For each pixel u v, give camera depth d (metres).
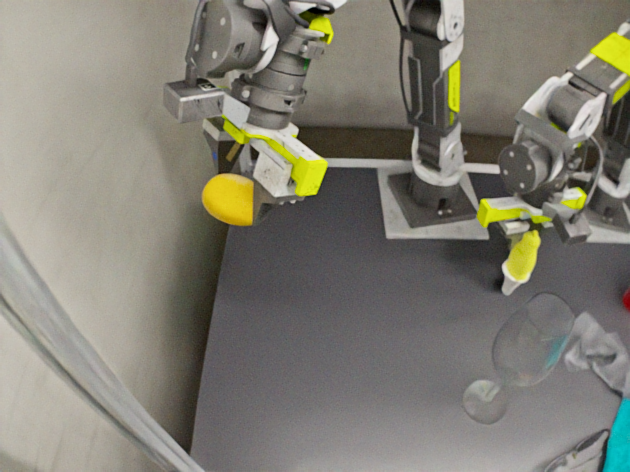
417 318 0.672
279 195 0.395
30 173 0.537
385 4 2.035
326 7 0.339
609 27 1.952
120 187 0.857
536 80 2.296
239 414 0.567
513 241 0.613
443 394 0.584
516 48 2.156
